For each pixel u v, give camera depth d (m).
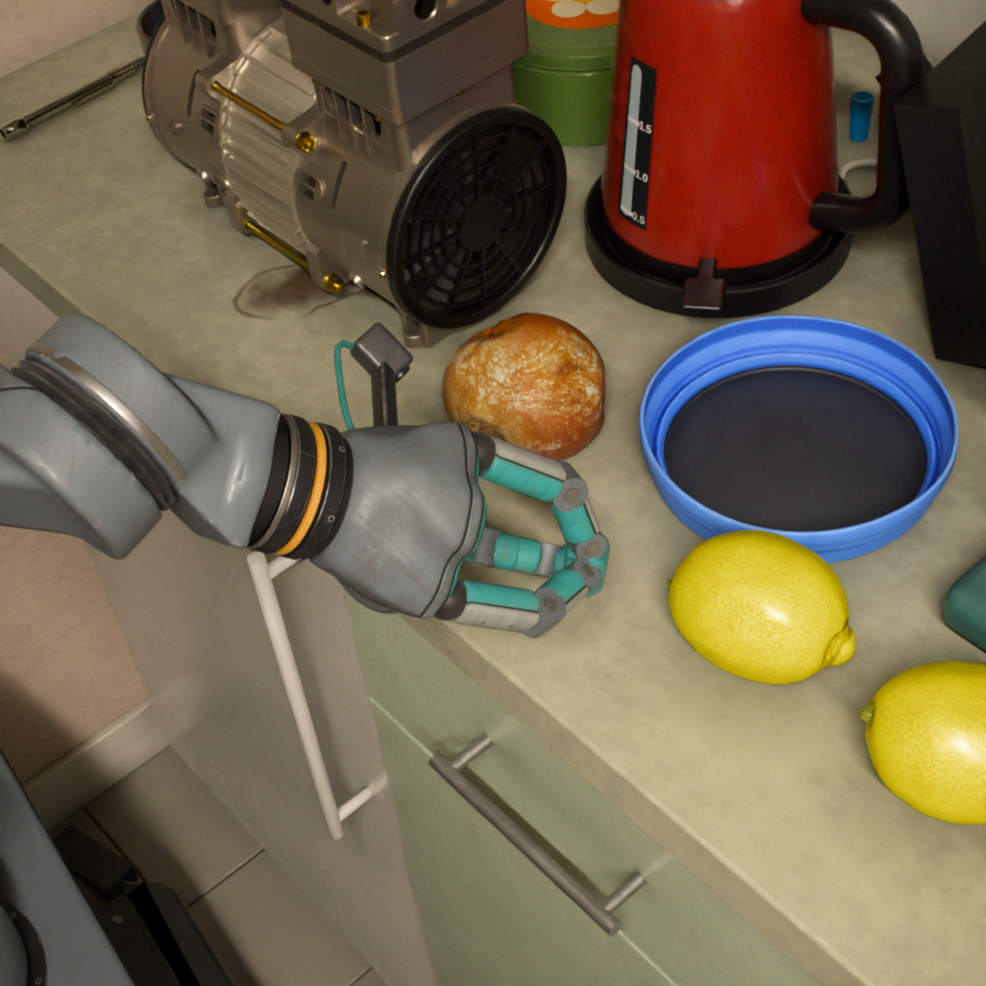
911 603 0.827
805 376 0.950
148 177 1.160
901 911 0.706
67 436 0.573
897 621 0.819
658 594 0.845
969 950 0.690
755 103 0.908
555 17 1.127
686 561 0.788
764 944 0.772
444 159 0.991
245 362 1.006
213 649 1.400
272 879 1.761
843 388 0.940
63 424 0.574
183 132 1.046
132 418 0.581
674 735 0.781
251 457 0.620
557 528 0.884
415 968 1.469
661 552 0.865
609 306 1.015
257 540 0.648
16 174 1.177
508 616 0.682
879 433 0.910
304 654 1.178
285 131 0.935
